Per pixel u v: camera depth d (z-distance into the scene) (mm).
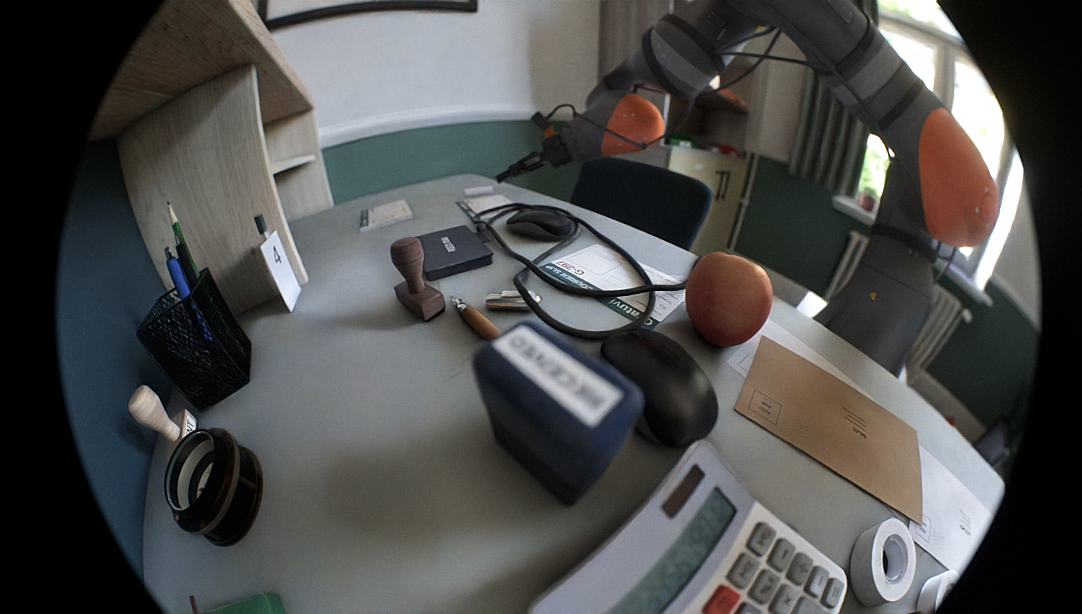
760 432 145
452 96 697
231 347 148
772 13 138
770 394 168
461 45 607
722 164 1161
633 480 131
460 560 94
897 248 213
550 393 90
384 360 198
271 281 256
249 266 226
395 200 613
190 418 98
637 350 170
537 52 749
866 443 112
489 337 208
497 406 106
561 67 833
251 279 234
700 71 292
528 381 94
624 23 707
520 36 681
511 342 109
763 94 1148
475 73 690
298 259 276
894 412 125
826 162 991
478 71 691
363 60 476
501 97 789
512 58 720
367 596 69
